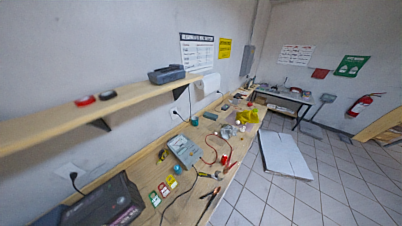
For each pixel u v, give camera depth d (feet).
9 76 0.740
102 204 1.103
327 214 2.879
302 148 5.324
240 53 4.539
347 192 3.306
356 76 4.482
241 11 3.314
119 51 1.350
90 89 1.252
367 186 3.389
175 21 1.788
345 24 4.050
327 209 2.987
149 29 1.527
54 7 0.784
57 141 1.130
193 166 2.018
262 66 7.721
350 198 3.144
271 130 6.726
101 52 1.202
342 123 5.638
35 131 0.631
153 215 1.428
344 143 5.276
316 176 3.990
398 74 3.682
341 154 4.709
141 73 1.706
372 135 4.804
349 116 5.271
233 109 4.048
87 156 1.474
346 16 3.933
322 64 5.288
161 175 1.977
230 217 3.177
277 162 4.461
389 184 3.406
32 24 0.737
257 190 3.832
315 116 6.613
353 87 4.715
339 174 3.906
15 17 0.683
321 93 5.878
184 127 3.212
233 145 2.562
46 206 1.209
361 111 4.584
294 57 6.098
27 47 0.756
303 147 5.373
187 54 2.291
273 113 8.448
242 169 4.624
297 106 7.200
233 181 4.200
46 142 1.046
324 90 5.708
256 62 7.354
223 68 3.842
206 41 2.589
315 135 5.771
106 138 1.628
